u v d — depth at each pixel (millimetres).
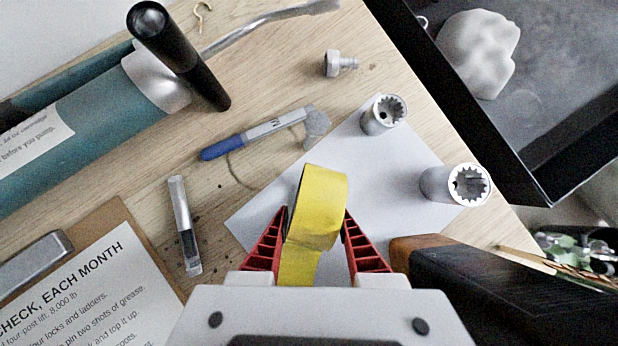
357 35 248
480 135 265
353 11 250
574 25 329
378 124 199
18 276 202
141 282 214
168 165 229
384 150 236
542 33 327
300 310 88
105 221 220
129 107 185
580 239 721
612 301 99
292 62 243
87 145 188
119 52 217
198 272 206
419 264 172
